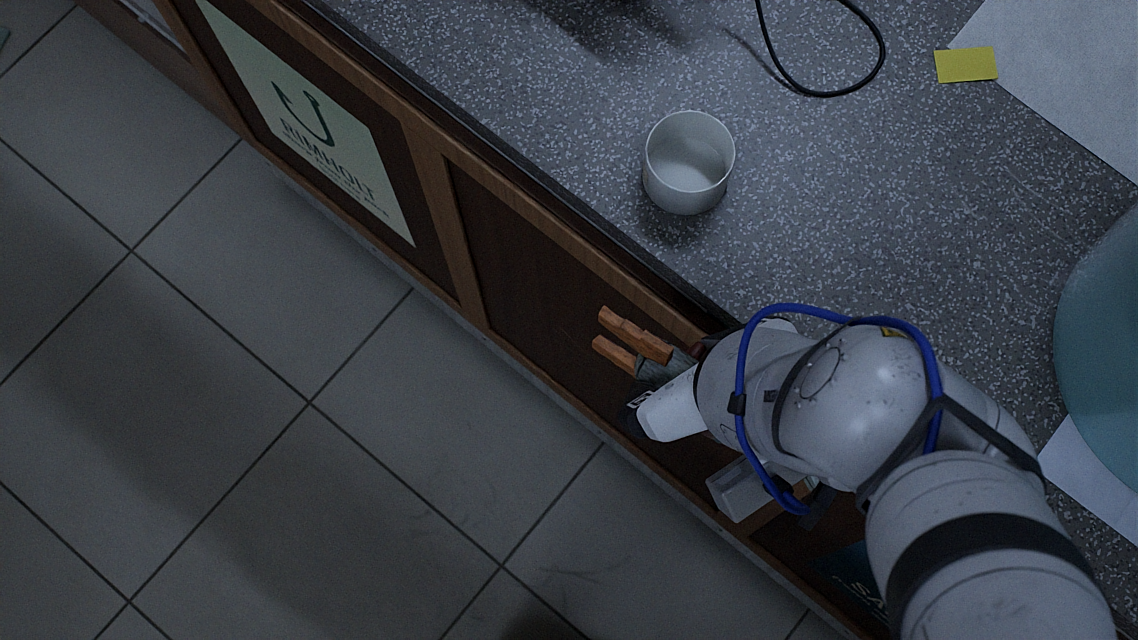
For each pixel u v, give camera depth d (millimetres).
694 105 974
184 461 1823
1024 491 423
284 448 1828
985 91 977
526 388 1853
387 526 1795
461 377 1858
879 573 433
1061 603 361
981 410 502
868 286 932
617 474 1815
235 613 1760
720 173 955
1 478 1816
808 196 952
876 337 504
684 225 946
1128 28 992
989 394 908
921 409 486
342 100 1171
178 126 1975
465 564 1779
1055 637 344
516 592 1768
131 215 1933
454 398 1849
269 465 1821
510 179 992
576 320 1240
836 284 932
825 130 968
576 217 982
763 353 624
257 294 1895
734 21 995
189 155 1961
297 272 1905
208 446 1829
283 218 1931
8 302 1893
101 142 1968
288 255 1913
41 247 1918
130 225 1928
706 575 1774
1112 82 978
